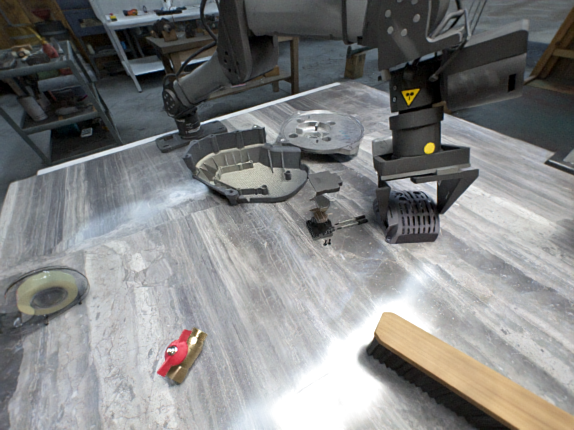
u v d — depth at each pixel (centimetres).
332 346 28.4
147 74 419.8
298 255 37.6
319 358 27.6
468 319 29.9
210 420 24.2
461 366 21.0
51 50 171.0
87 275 36.8
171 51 199.6
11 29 343.0
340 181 32.9
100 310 32.8
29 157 237.7
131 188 51.4
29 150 247.7
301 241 39.5
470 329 29.0
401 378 26.0
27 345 30.1
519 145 56.2
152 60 393.7
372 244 38.4
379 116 70.0
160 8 392.3
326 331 29.6
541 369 26.0
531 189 45.6
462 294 32.1
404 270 35.0
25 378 27.6
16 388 26.9
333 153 57.4
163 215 45.2
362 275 34.7
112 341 29.9
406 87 27.1
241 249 38.9
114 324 31.4
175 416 24.6
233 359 28.0
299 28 29.9
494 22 598.6
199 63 455.2
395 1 22.3
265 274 35.5
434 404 24.3
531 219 40.5
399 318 24.2
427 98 26.8
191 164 45.5
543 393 24.5
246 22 33.1
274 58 40.4
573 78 310.8
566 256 35.4
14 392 26.7
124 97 344.5
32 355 29.2
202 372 27.2
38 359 28.9
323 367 27.0
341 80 353.2
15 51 196.0
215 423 24.1
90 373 27.6
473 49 21.9
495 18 635.0
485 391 19.7
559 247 36.5
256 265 36.7
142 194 49.9
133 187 51.7
